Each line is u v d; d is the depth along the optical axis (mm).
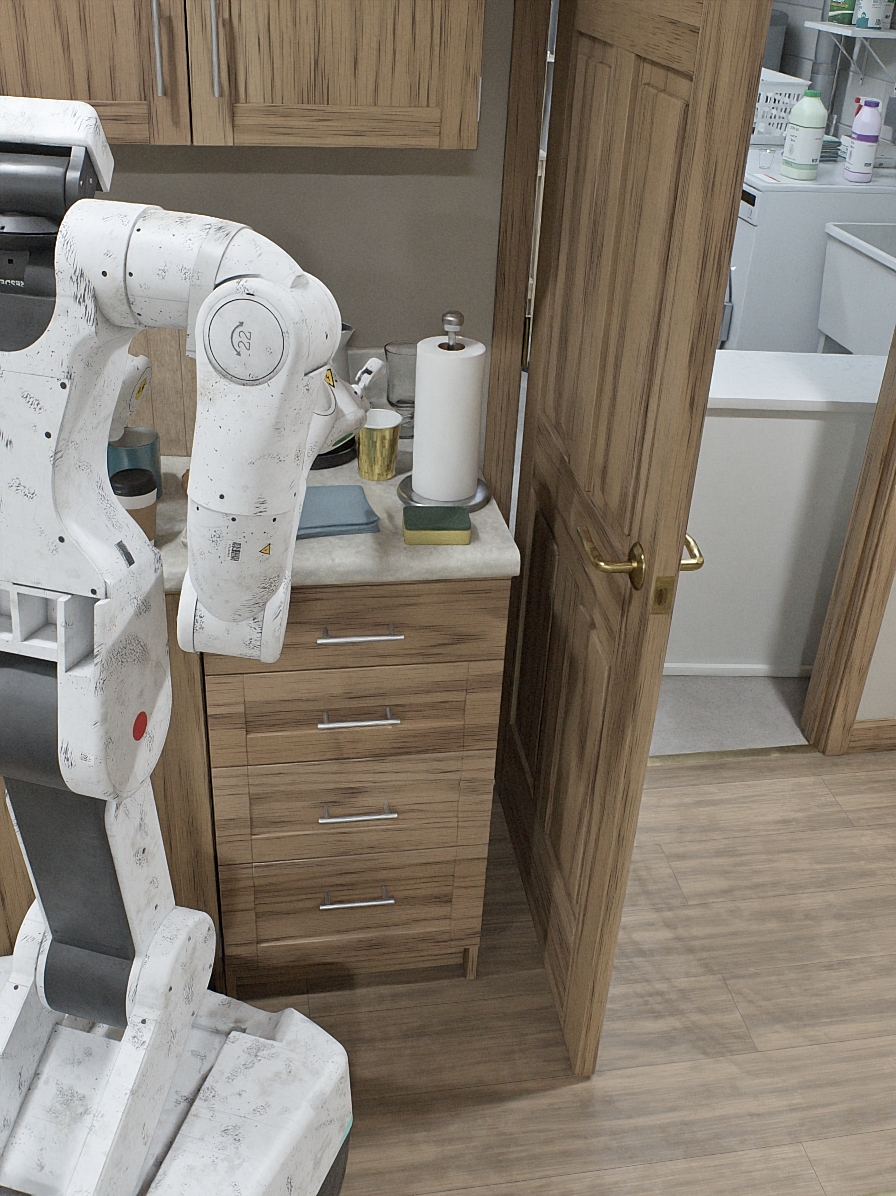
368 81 1616
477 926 2082
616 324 1631
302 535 1681
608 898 1780
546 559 2098
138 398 1568
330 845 1928
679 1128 1922
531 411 2169
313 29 1571
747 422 2750
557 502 1992
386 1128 1898
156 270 949
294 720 1798
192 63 1561
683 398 1377
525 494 2243
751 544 2915
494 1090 1970
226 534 990
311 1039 1585
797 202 3861
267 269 946
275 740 1803
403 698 1812
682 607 3000
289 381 949
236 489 973
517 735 2427
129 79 1564
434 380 1695
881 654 2697
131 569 1111
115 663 1111
